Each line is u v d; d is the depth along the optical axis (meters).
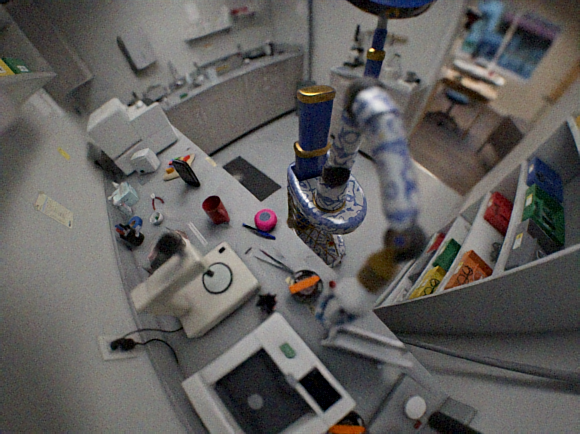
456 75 1.513
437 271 0.742
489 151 1.709
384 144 0.238
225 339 0.536
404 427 0.316
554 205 0.288
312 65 1.878
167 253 0.297
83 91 1.195
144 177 0.993
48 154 0.497
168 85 1.709
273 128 2.460
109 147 0.831
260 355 0.427
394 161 0.231
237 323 0.552
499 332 0.336
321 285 0.511
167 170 0.900
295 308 0.544
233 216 0.732
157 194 0.890
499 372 0.261
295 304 0.549
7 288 0.194
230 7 1.343
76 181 0.629
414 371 0.396
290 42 1.803
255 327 0.539
